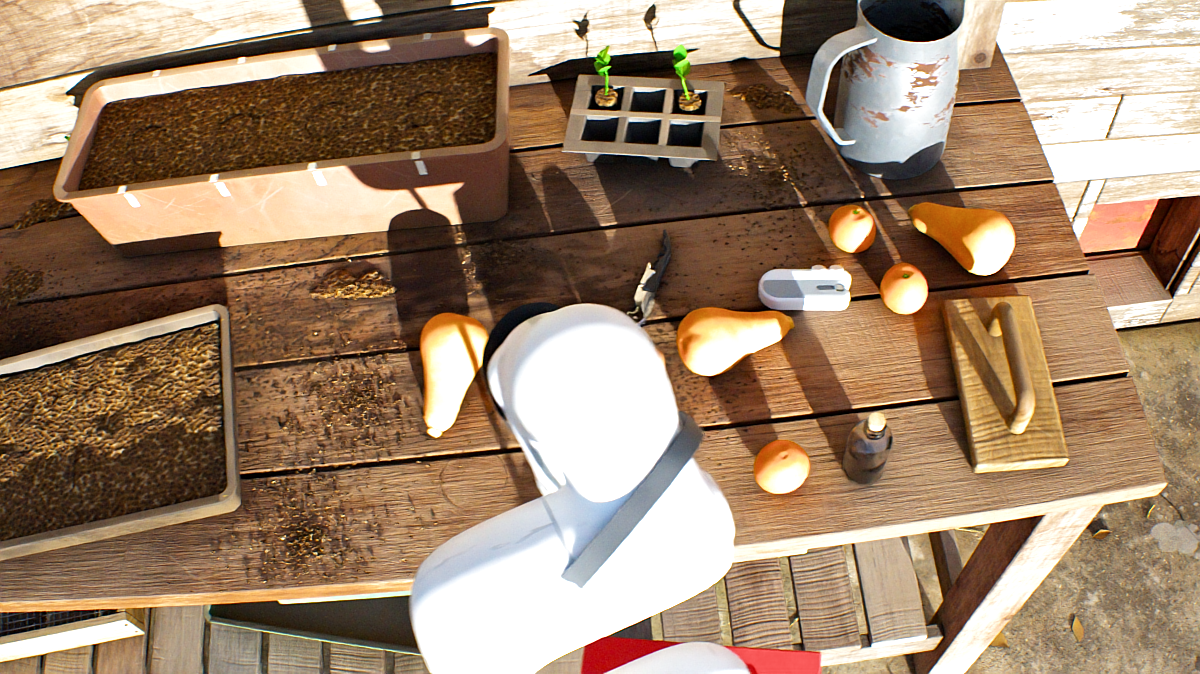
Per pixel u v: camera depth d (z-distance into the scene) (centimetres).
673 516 53.1
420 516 102.5
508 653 52.2
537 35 124.9
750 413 105.1
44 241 126.3
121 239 119.4
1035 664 170.1
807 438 103.2
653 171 122.5
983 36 122.7
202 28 118.7
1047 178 117.3
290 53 118.8
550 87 131.2
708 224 117.8
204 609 156.1
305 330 115.2
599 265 116.2
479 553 53.0
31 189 131.6
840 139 115.6
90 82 123.4
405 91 116.8
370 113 115.5
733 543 98.2
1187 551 176.9
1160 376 196.2
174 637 159.7
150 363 109.8
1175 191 166.0
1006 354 99.4
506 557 52.6
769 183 120.0
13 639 153.7
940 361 106.1
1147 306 196.4
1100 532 180.9
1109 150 156.3
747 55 129.9
